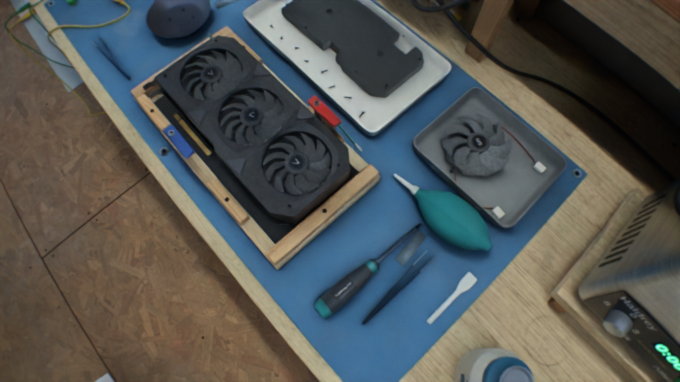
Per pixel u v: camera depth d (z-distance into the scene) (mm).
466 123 575
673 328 327
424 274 498
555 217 527
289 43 630
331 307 460
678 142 570
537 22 654
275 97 534
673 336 334
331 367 458
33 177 1531
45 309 1340
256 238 497
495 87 604
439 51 627
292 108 515
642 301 342
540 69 617
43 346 1293
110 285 1376
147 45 634
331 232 518
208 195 537
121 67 618
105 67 619
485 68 617
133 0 673
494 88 603
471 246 472
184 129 554
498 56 626
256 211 509
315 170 491
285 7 631
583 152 563
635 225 422
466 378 410
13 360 1271
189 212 531
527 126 548
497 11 527
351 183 510
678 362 345
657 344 357
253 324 1331
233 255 509
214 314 1342
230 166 488
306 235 485
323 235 517
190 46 632
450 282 494
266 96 525
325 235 517
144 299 1359
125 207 1484
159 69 616
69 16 664
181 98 522
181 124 549
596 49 616
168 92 528
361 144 566
